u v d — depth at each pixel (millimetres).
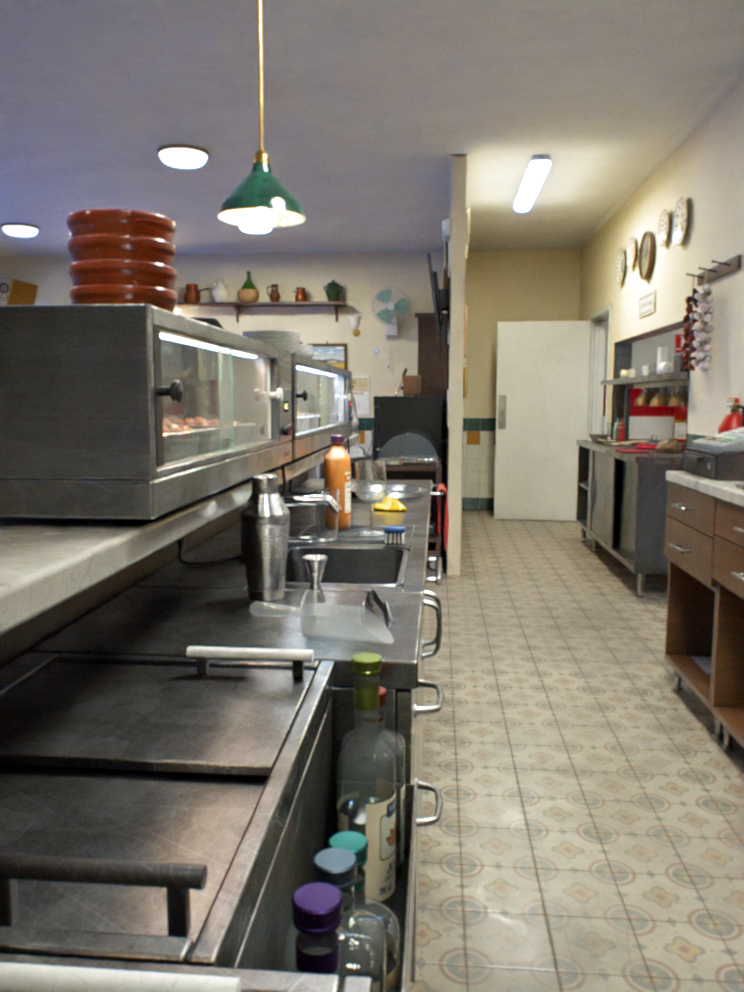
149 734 872
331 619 1308
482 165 5789
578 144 5310
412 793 1111
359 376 9228
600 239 7812
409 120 4859
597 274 7940
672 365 5342
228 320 9293
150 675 1059
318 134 5118
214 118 4830
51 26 3642
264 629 1250
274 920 701
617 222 7073
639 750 2935
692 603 3541
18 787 787
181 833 704
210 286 9265
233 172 5977
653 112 4718
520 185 6280
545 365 8318
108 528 951
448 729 3119
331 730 1075
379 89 4375
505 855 2257
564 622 4624
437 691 1320
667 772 2762
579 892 2088
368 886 938
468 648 4137
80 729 885
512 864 2213
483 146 5355
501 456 8503
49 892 619
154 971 502
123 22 3602
